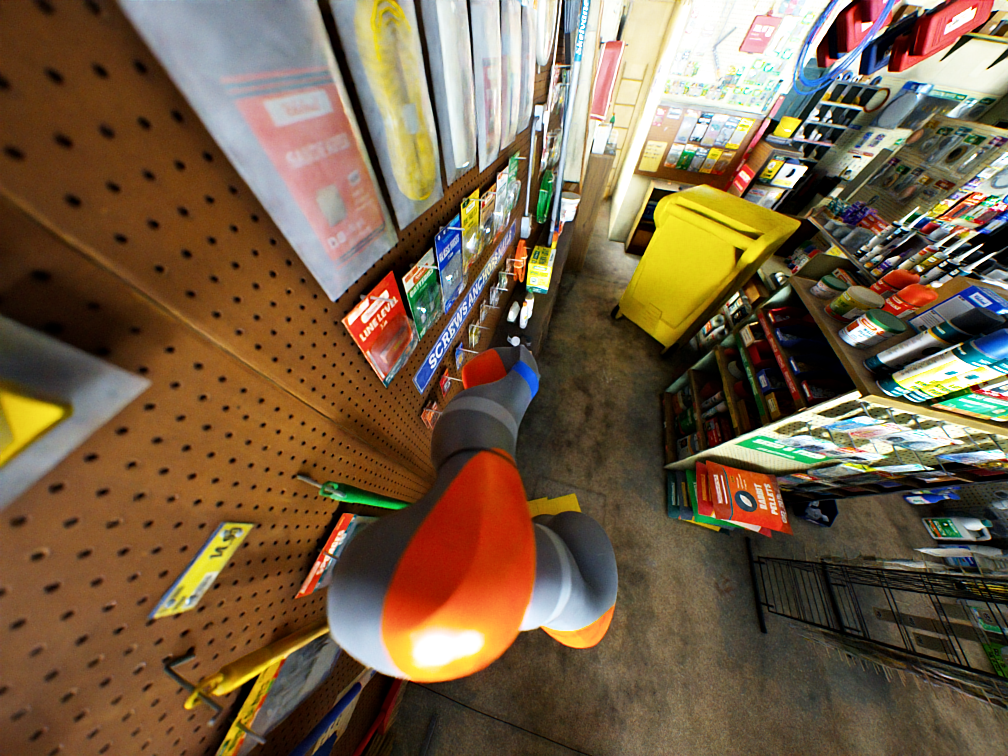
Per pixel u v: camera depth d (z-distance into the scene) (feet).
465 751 3.503
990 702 2.101
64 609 0.544
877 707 3.760
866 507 5.664
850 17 6.434
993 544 4.790
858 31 6.562
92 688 0.612
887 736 3.564
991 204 6.033
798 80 10.270
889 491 3.994
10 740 0.486
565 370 7.800
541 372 7.725
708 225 5.078
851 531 5.359
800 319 4.034
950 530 5.040
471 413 1.070
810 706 3.794
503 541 0.572
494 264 3.430
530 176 3.741
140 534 0.663
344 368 1.316
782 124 7.610
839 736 3.585
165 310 0.652
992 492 4.817
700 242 5.656
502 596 0.507
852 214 8.703
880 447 3.228
